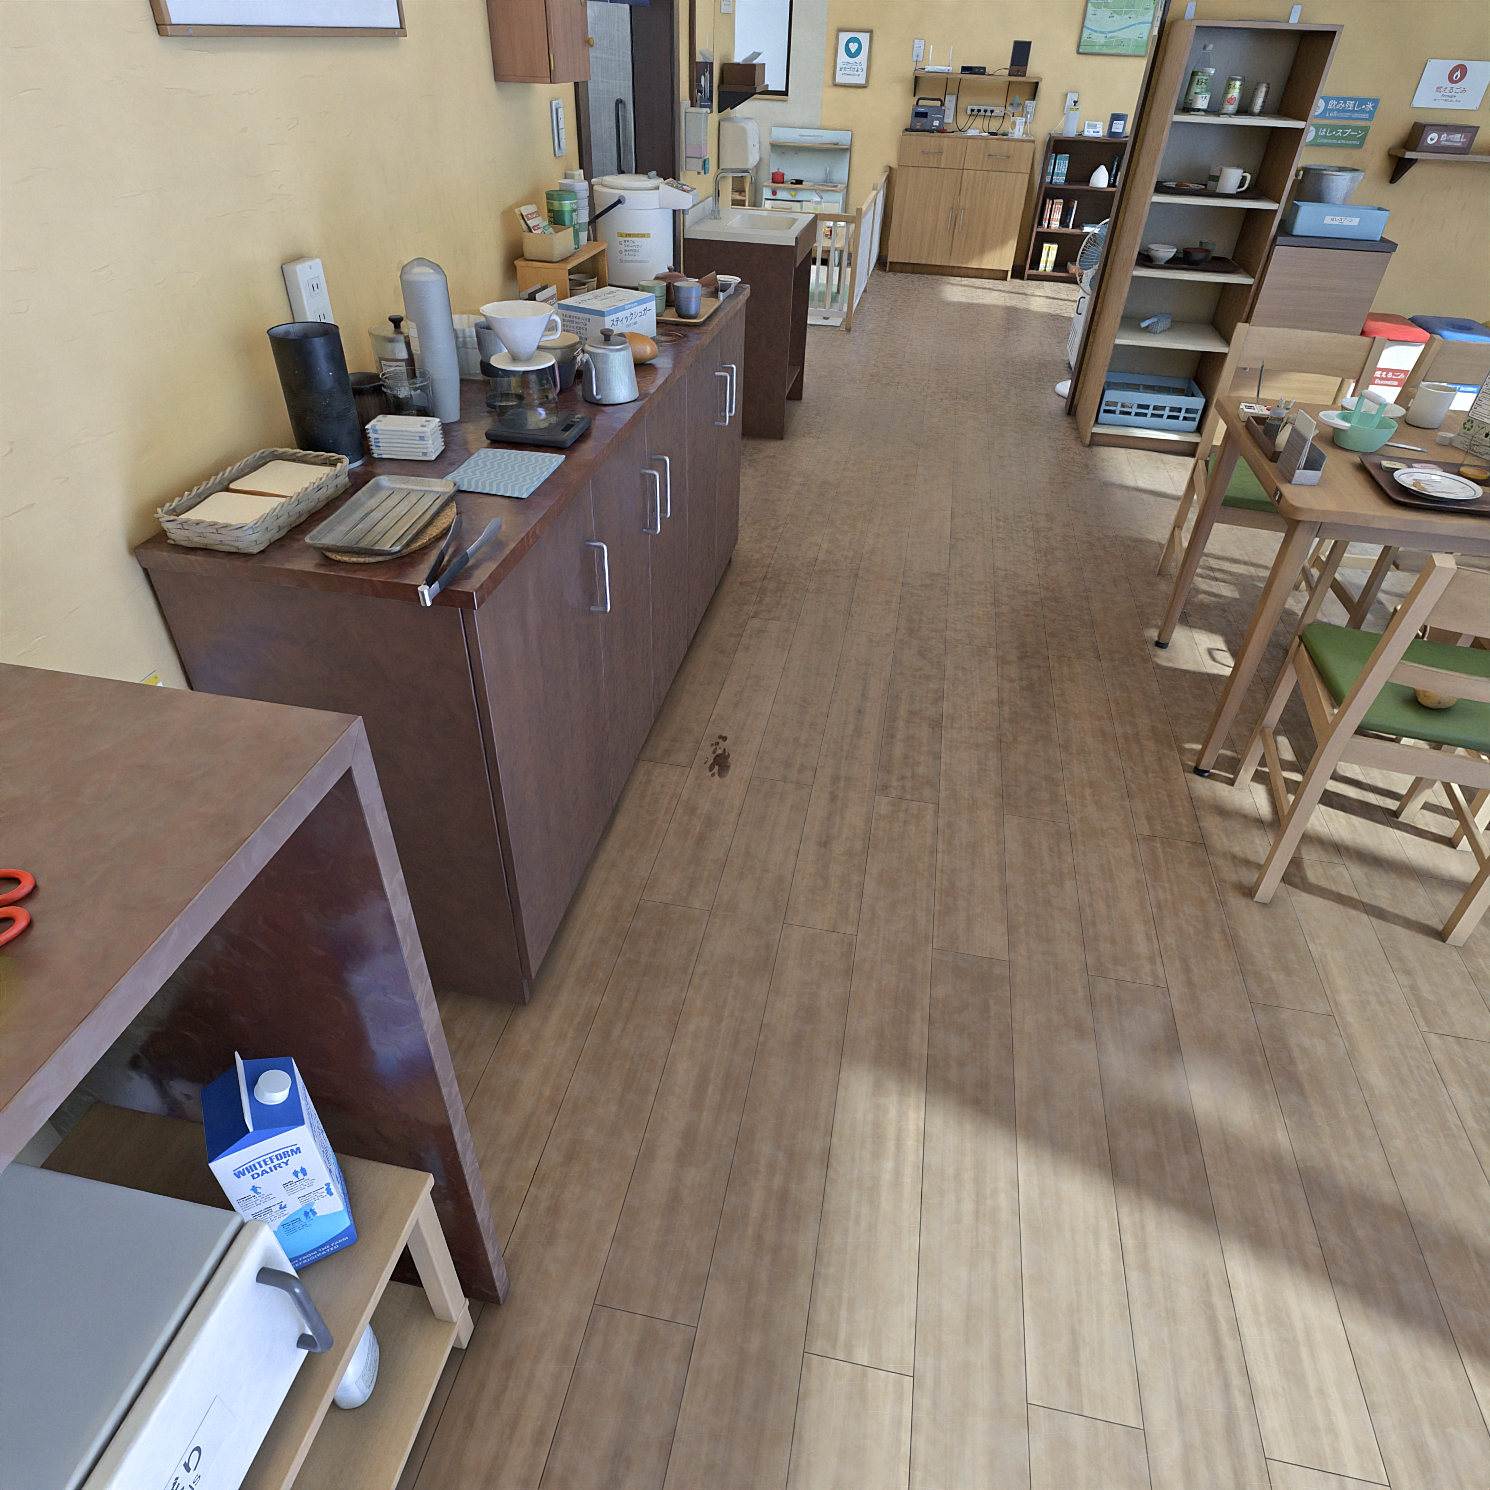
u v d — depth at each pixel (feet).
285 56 4.708
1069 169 22.544
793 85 22.669
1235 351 9.181
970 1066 5.444
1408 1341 4.359
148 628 4.359
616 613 6.141
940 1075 5.390
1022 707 8.392
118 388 4.009
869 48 21.928
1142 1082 5.398
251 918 2.910
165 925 1.861
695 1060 5.414
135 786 2.188
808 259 13.940
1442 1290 4.545
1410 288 13.183
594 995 5.751
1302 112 11.377
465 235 6.730
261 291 4.776
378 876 2.670
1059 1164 4.987
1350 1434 4.058
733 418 9.107
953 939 6.206
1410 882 6.781
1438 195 12.521
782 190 23.130
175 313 4.254
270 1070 2.892
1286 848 6.303
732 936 6.162
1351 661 6.355
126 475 4.114
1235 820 7.260
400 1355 3.925
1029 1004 5.808
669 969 5.929
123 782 2.198
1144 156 12.459
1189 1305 4.451
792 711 8.223
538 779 5.125
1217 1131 5.170
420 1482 3.816
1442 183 12.440
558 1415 4.014
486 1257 4.068
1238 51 12.003
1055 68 21.538
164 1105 3.792
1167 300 13.775
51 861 1.989
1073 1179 4.924
